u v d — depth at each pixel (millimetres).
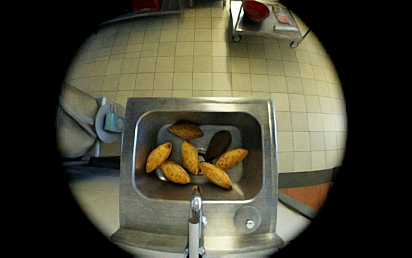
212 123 434
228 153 382
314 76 1295
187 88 1272
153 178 391
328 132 1186
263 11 1212
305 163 1138
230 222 283
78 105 524
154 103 333
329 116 1215
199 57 1331
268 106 329
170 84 1281
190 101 332
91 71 1325
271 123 321
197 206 204
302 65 1317
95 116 597
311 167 1131
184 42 1366
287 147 1167
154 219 285
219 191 351
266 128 320
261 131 322
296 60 1327
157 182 389
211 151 385
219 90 1268
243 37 1376
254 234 276
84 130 561
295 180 1114
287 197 507
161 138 440
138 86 1281
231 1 1251
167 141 438
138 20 1442
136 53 1351
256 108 329
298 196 1087
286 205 449
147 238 255
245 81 1281
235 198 309
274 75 1293
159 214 287
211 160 400
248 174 379
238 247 235
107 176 843
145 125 359
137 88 1277
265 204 289
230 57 1331
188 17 1434
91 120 574
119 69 1320
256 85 1273
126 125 322
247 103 331
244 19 1223
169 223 283
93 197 463
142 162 347
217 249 232
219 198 310
